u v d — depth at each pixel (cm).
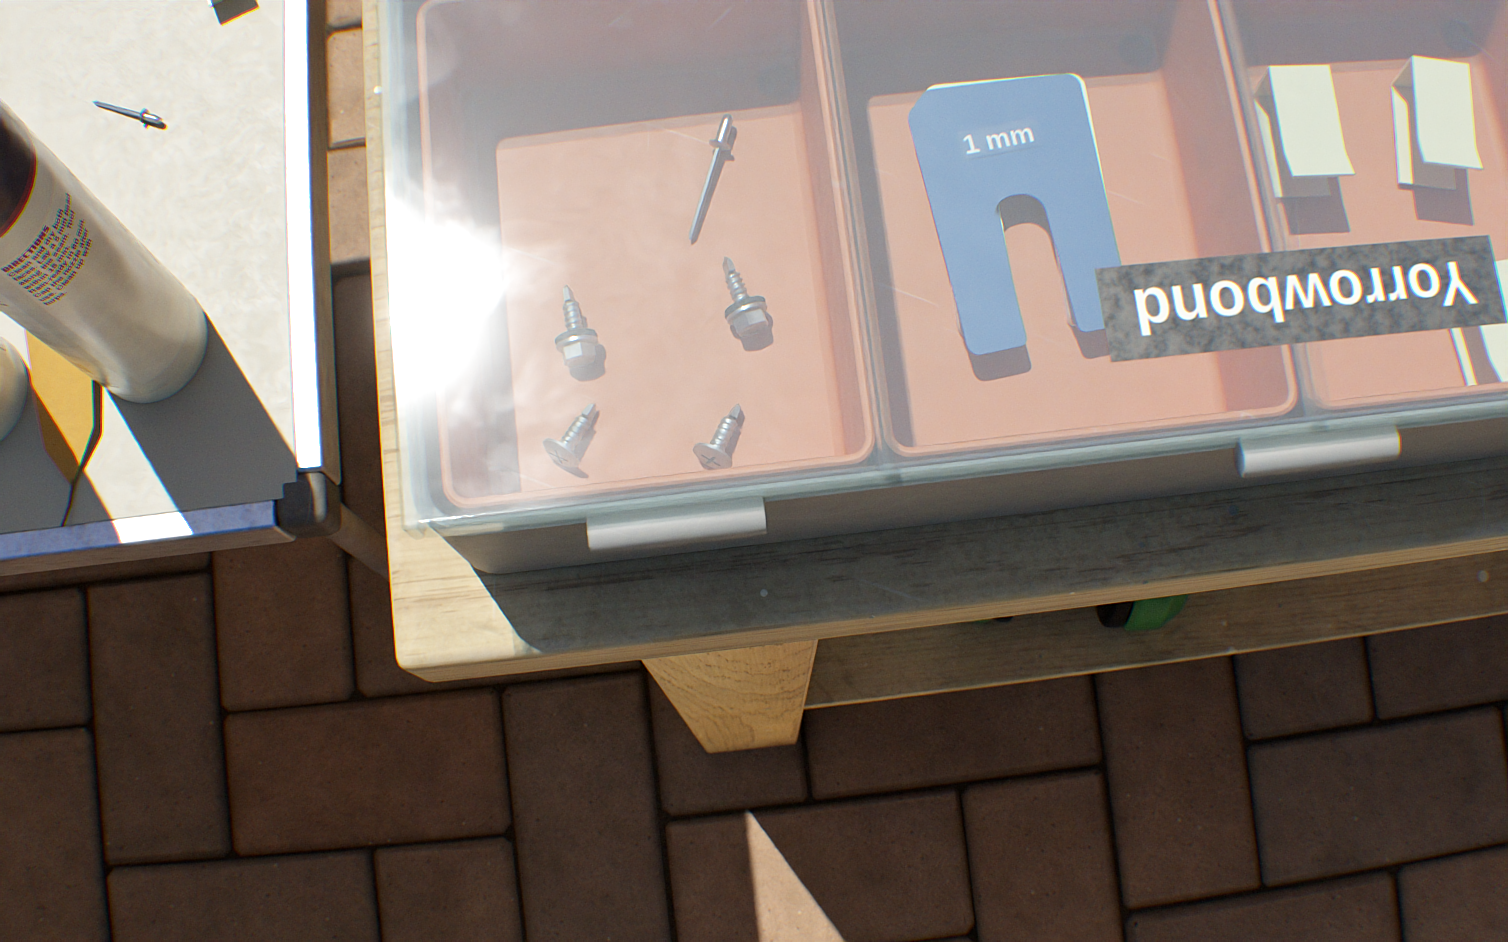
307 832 129.8
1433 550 45.5
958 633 110.5
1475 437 41.1
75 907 128.6
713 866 129.2
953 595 44.3
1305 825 129.4
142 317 57.8
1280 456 38.3
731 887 128.9
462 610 44.3
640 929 128.5
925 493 39.9
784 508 39.7
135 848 129.5
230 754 131.2
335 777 130.7
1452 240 38.2
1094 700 131.8
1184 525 44.6
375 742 131.2
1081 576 44.3
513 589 44.4
